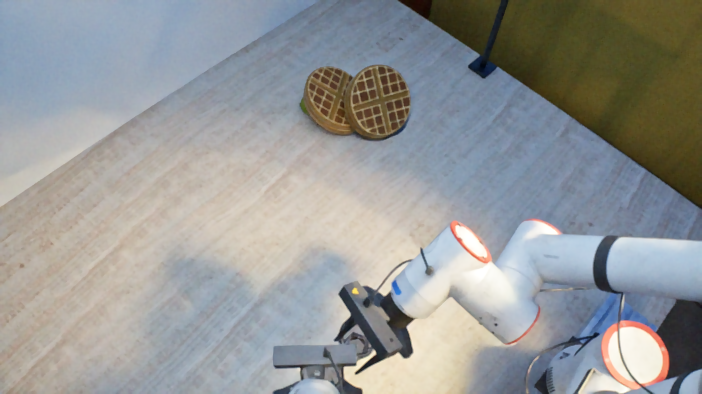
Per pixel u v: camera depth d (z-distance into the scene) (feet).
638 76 7.240
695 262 2.075
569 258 2.517
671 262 2.148
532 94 4.935
